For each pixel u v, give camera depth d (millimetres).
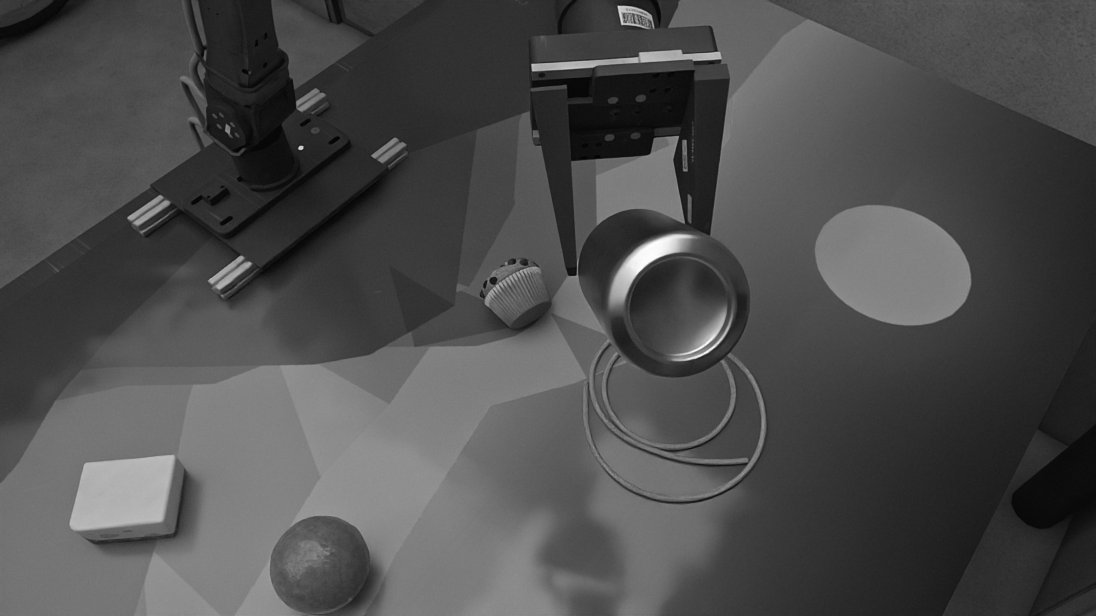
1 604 689
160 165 2130
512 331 850
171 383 809
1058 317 871
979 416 803
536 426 789
